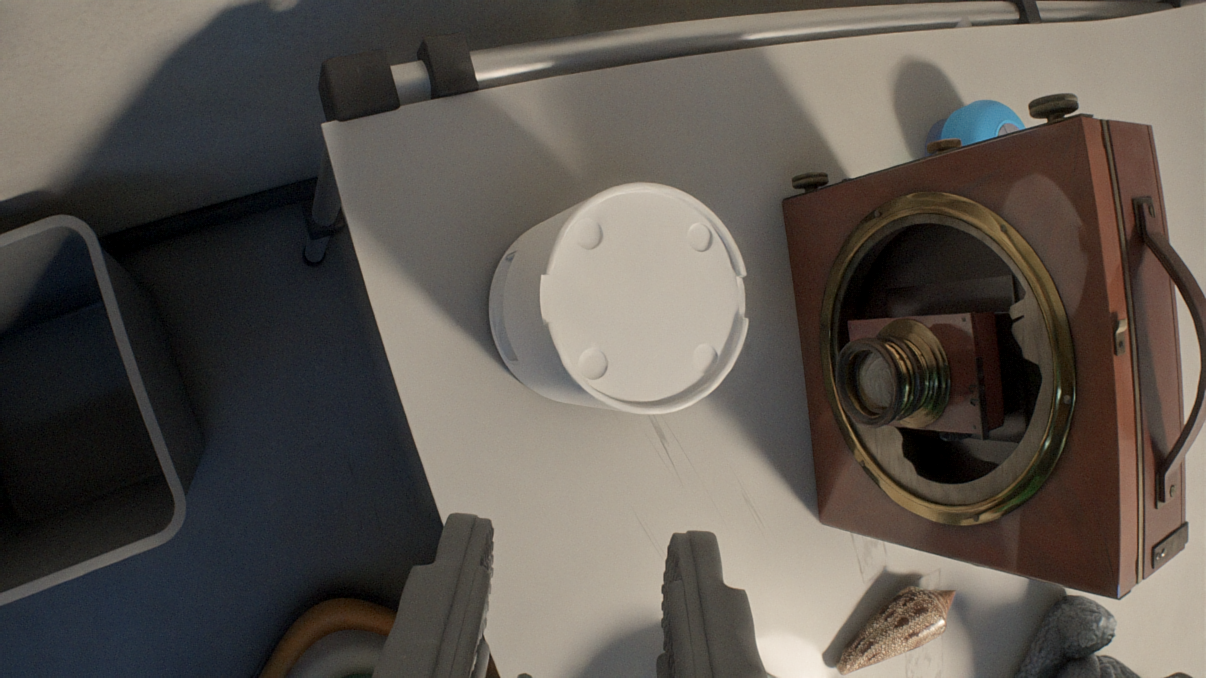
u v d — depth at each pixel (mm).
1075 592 610
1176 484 297
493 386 392
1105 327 281
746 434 456
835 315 441
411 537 1035
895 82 524
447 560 159
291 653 874
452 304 384
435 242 381
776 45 478
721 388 450
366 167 367
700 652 139
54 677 811
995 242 326
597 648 411
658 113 438
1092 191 277
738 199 460
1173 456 288
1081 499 299
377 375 1024
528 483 398
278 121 648
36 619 808
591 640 410
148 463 885
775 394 466
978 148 328
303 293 985
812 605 476
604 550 415
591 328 320
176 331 911
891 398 344
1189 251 696
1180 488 308
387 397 1029
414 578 151
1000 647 562
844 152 498
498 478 391
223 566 924
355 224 364
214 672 907
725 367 343
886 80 520
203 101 529
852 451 439
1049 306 304
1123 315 284
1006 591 564
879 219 394
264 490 953
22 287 645
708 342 344
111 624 853
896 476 409
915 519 397
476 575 156
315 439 985
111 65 404
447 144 385
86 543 595
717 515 446
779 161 474
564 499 406
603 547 415
